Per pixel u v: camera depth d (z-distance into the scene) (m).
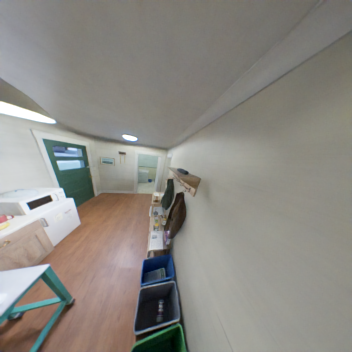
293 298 0.208
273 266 0.246
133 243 1.445
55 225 1.195
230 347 0.327
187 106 0.579
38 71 0.458
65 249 1.233
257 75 0.324
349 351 0.148
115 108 0.733
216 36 0.249
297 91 0.244
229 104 0.468
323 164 0.192
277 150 0.269
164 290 0.874
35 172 1.295
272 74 0.296
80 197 2.197
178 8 0.212
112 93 0.551
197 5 0.205
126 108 0.709
